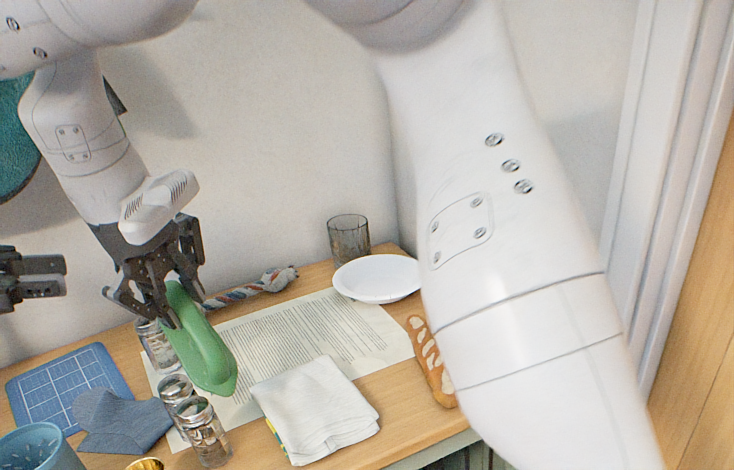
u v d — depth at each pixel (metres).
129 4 0.233
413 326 0.875
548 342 0.223
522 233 0.216
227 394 0.626
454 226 0.226
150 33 0.260
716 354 0.676
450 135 0.243
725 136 0.528
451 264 0.224
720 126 0.510
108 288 0.472
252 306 0.940
